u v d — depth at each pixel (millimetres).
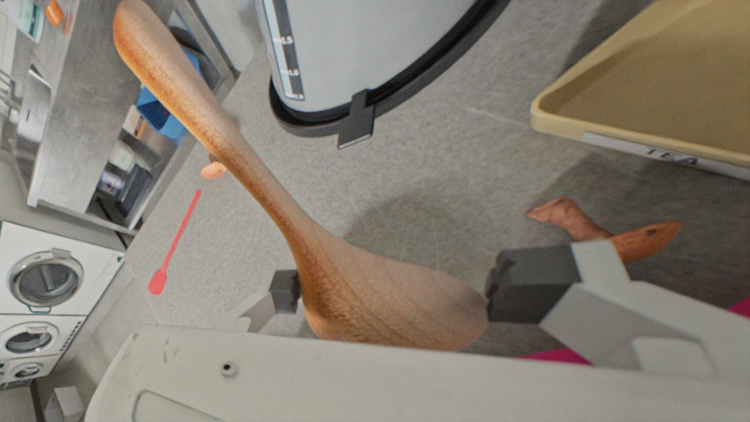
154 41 98
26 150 1385
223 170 349
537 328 175
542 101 162
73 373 2720
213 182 379
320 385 67
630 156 151
